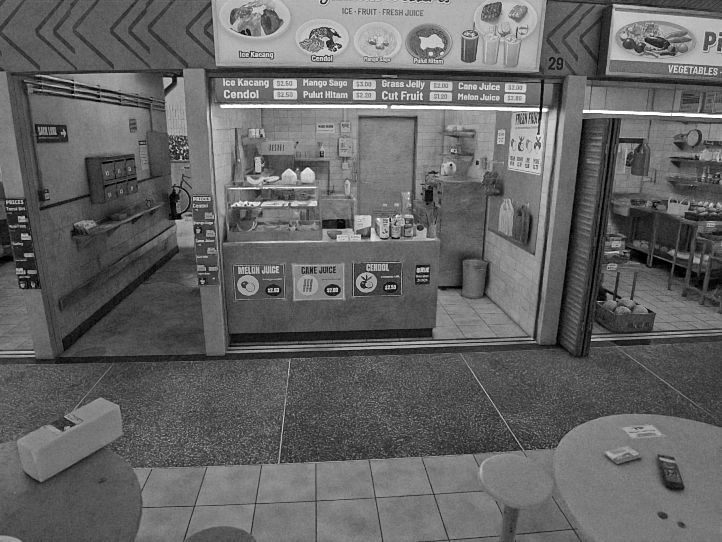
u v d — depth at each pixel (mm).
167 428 2978
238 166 4514
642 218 7714
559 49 3592
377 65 3388
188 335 4379
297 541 2145
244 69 3454
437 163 7352
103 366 3768
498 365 3836
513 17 3356
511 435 2930
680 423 1733
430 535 2182
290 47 3313
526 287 4454
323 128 7073
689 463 1513
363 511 2328
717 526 1252
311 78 3599
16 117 3395
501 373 3706
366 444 2847
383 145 7318
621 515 1306
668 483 1399
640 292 5640
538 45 3426
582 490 1407
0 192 6908
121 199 5333
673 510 1317
